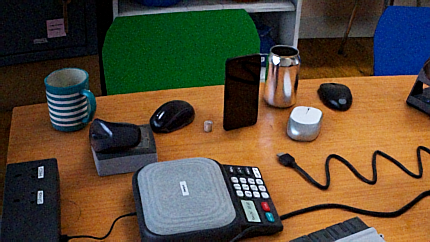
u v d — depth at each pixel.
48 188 0.928
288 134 1.168
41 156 1.065
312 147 1.153
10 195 0.908
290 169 1.095
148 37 1.415
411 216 1.030
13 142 1.091
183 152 1.106
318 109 1.258
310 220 0.998
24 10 2.238
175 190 0.947
